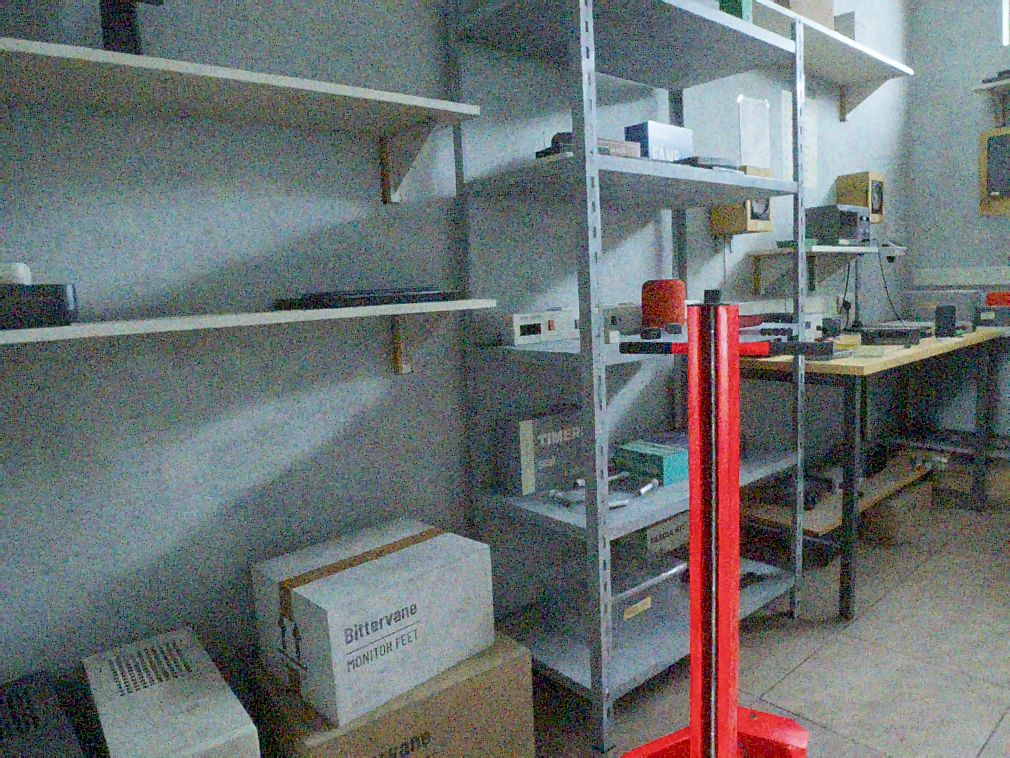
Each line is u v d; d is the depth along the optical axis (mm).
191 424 1337
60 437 1192
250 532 1428
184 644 1251
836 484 2439
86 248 1199
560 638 1742
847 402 1948
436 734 1267
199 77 1065
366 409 1587
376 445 1610
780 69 2665
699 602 1049
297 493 1491
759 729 1404
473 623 1375
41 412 1170
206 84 1102
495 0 1481
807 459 3019
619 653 1655
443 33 1650
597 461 1413
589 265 1360
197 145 1308
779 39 1776
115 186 1221
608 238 2079
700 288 2404
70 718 1225
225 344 1370
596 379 1395
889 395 3585
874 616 2028
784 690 1689
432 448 1714
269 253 1415
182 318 1054
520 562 1934
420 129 1457
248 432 1412
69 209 1177
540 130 1873
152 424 1291
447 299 1402
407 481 1672
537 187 1576
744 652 1879
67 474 1203
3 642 1151
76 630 1225
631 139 1990
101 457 1237
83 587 1229
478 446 1723
